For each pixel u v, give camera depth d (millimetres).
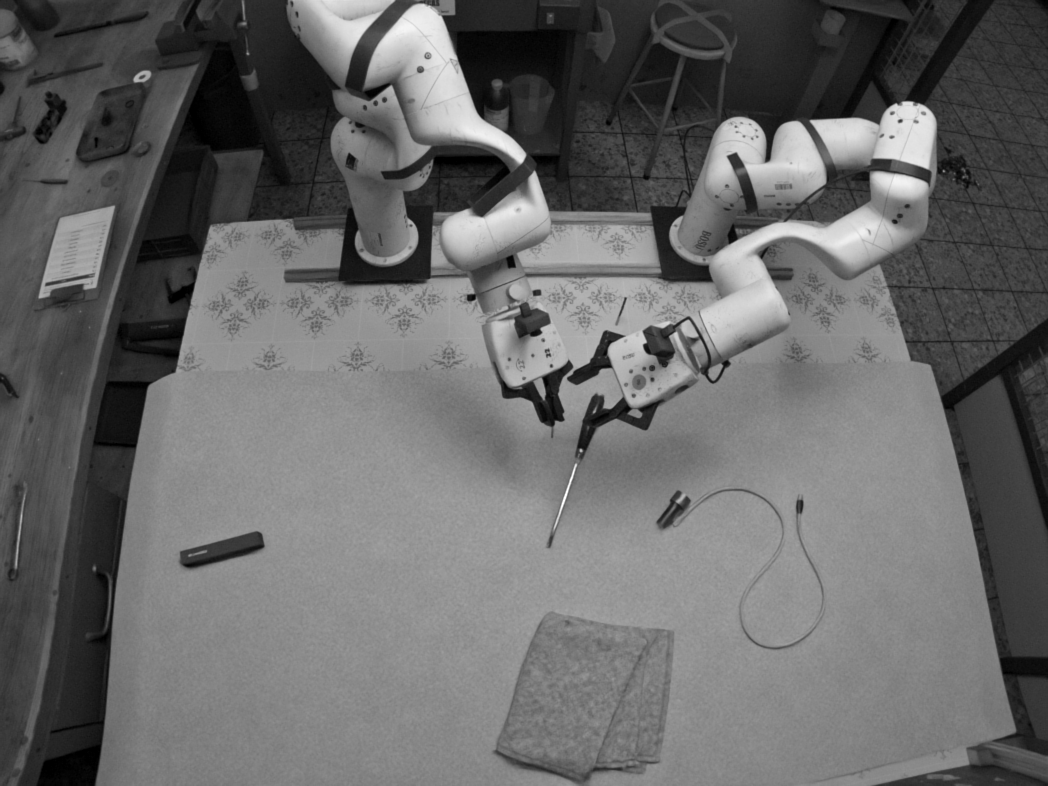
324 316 1175
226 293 1187
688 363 803
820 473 1085
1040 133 2872
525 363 872
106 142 1240
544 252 1263
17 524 861
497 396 1120
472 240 758
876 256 798
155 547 959
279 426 1072
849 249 795
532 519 1029
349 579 968
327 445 1063
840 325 1230
